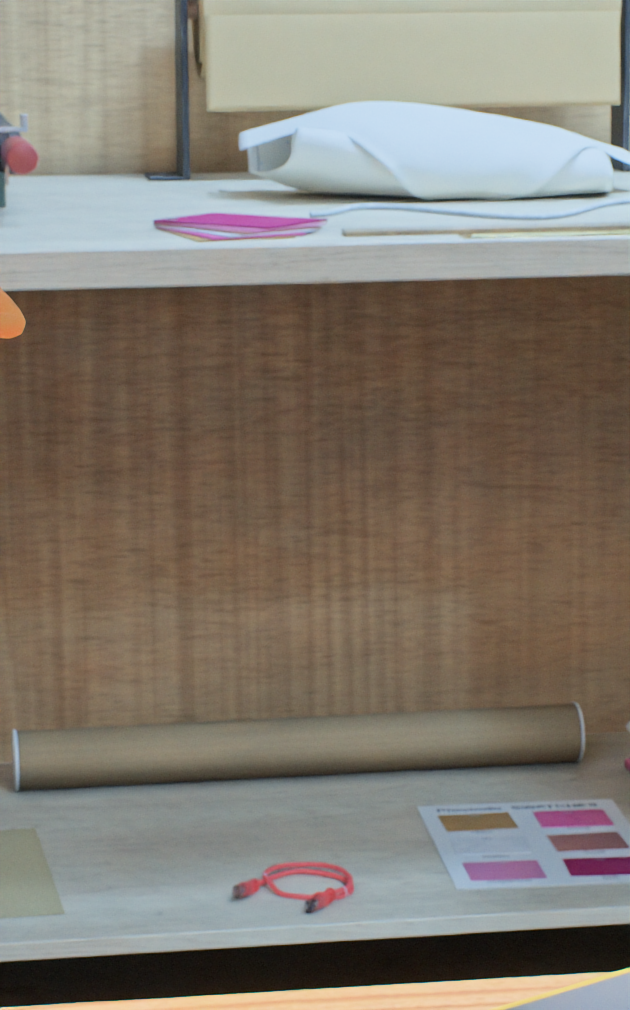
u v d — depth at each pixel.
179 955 3.425
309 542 3.438
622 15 3.267
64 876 2.924
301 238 2.602
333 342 3.397
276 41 3.168
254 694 3.463
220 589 3.432
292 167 2.918
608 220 2.745
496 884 2.887
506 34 3.207
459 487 3.455
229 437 3.399
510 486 3.464
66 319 3.343
